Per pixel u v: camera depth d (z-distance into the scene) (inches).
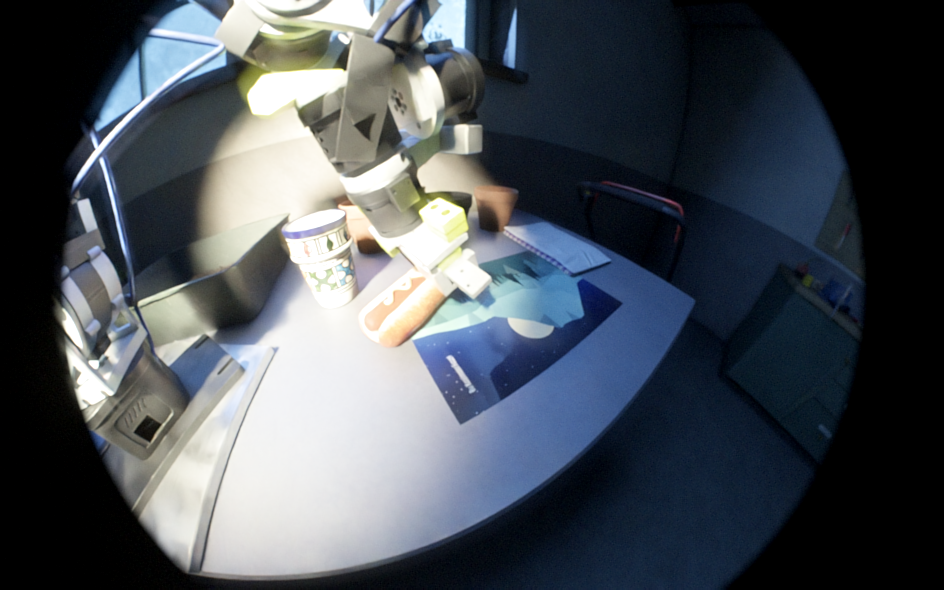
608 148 30.82
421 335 8.72
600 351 7.91
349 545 2.46
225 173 11.09
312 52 2.71
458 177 22.91
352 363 7.27
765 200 24.10
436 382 6.88
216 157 9.92
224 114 8.47
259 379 5.77
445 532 3.09
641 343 8.09
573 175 30.49
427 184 21.80
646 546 11.28
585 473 24.08
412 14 2.48
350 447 4.69
